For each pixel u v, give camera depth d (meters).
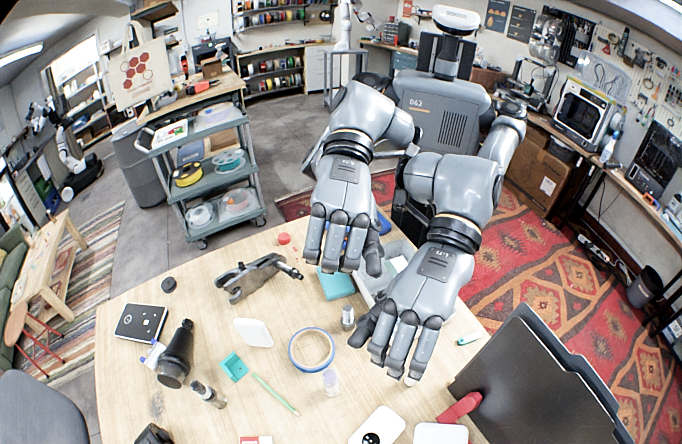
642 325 1.541
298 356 0.536
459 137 0.733
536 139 1.858
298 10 2.608
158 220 1.825
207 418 0.440
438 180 0.309
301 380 0.508
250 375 0.502
